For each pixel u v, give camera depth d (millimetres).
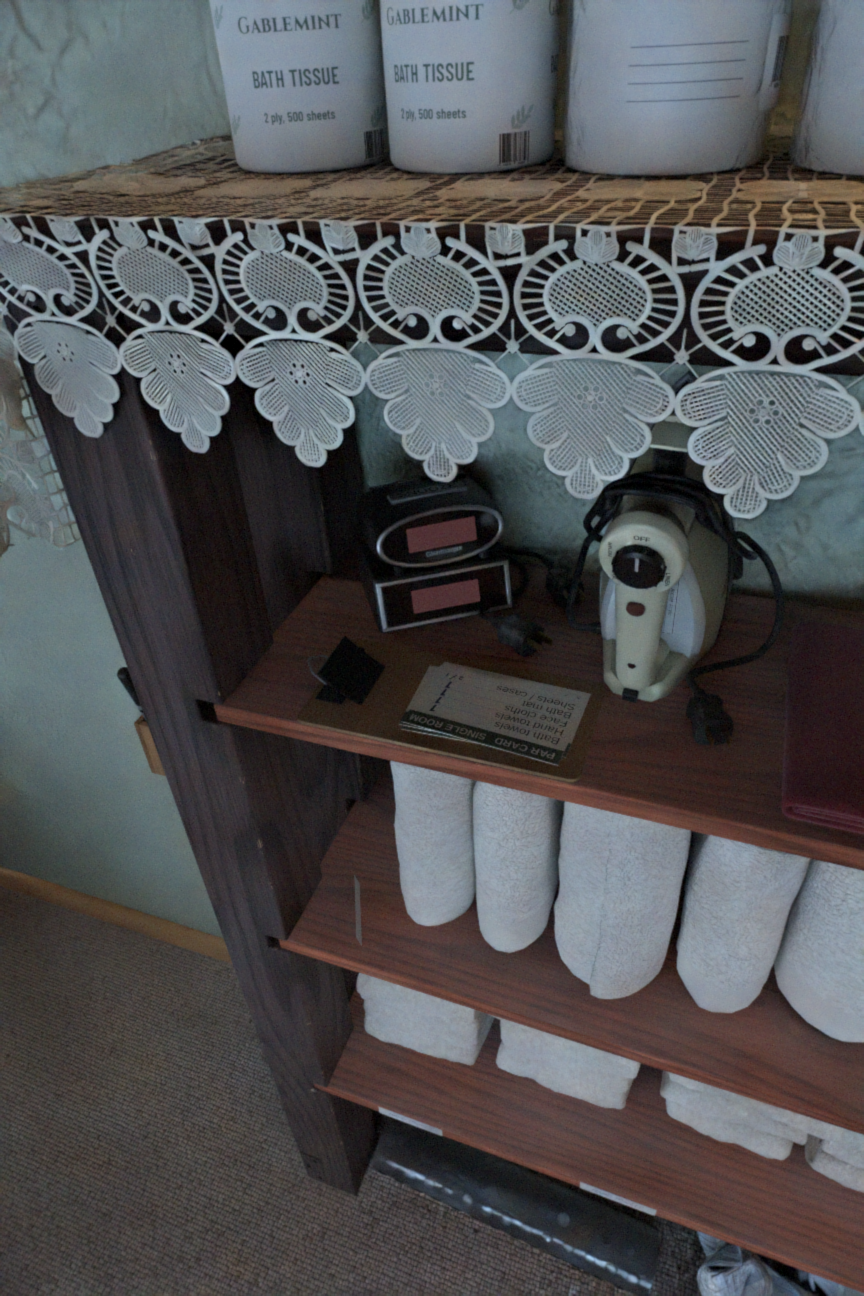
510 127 495
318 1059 1026
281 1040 1029
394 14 477
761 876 659
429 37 470
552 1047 976
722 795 566
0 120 757
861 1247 914
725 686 657
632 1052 764
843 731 586
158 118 706
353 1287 1213
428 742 617
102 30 679
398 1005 1044
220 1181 1333
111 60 691
